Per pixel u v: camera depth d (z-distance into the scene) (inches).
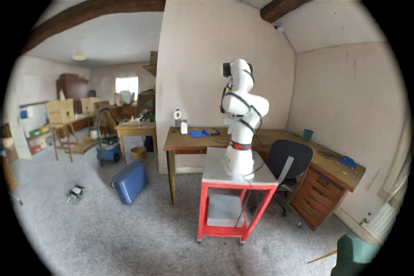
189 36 42.03
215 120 58.97
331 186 21.74
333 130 39.07
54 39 28.43
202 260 23.76
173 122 54.65
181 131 45.70
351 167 23.40
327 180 23.24
